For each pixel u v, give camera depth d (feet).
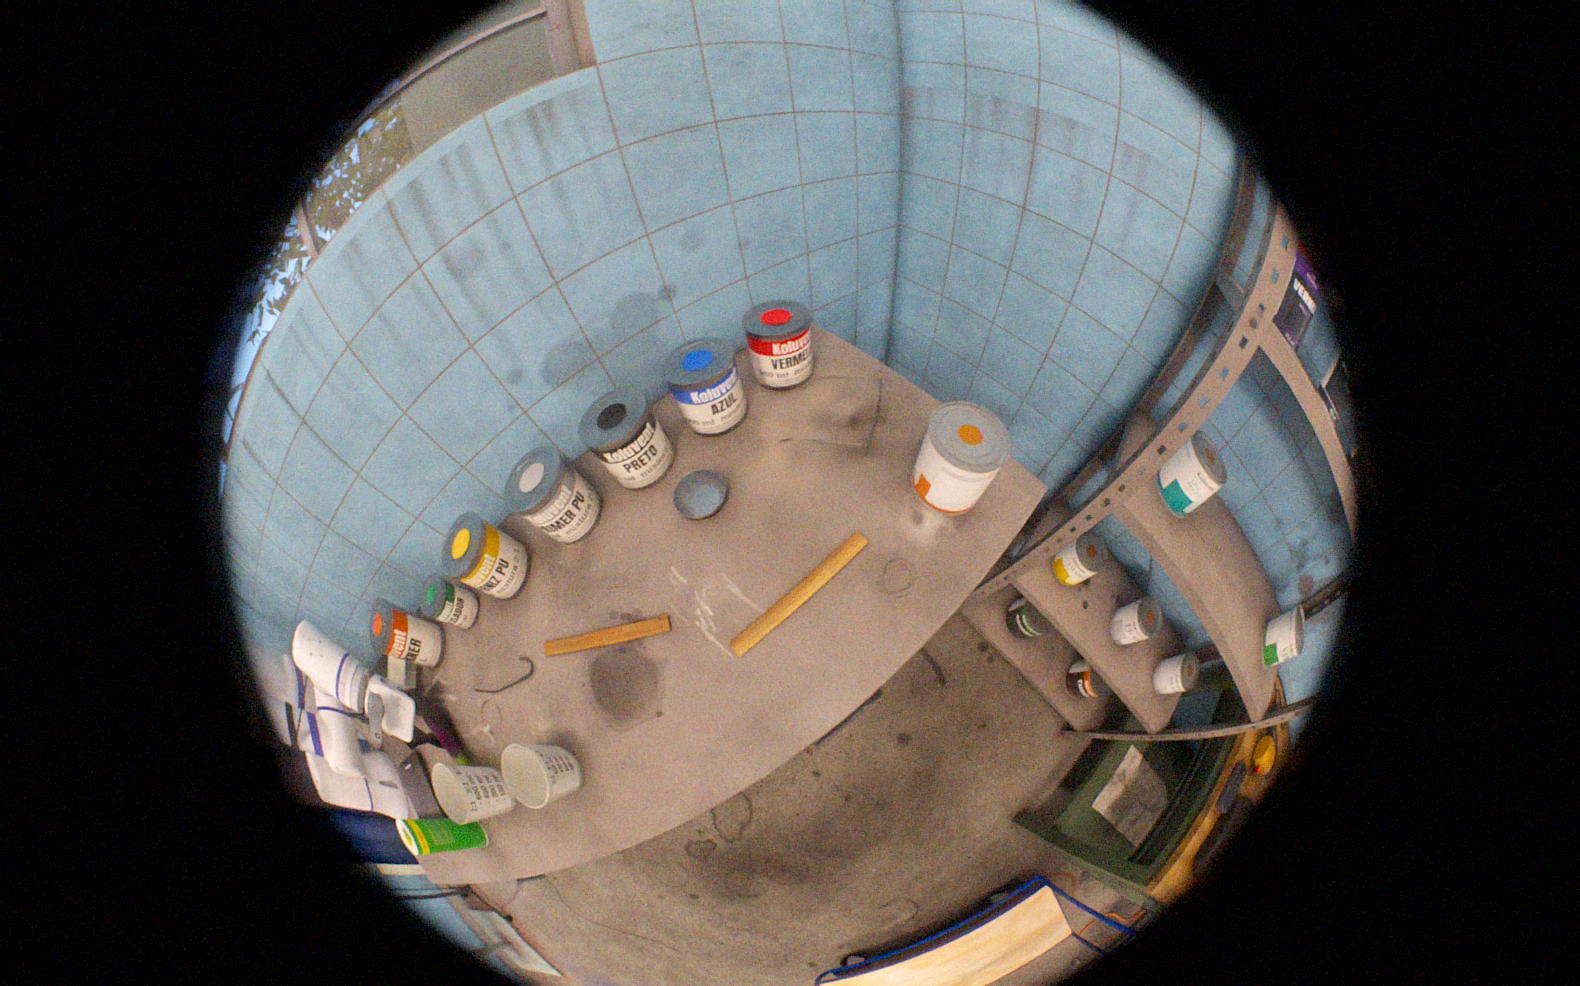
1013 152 1.127
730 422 1.820
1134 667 1.738
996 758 2.885
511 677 1.253
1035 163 1.080
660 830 0.897
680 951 1.401
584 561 1.565
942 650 3.726
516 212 0.822
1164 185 0.493
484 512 1.608
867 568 1.431
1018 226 1.521
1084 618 2.087
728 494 1.681
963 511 1.477
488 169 0.583
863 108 1.265
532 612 1.437
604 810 0.930
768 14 0.514
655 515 1.661
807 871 2.394
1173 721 1.814
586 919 1.525
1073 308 1.597
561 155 0.759
